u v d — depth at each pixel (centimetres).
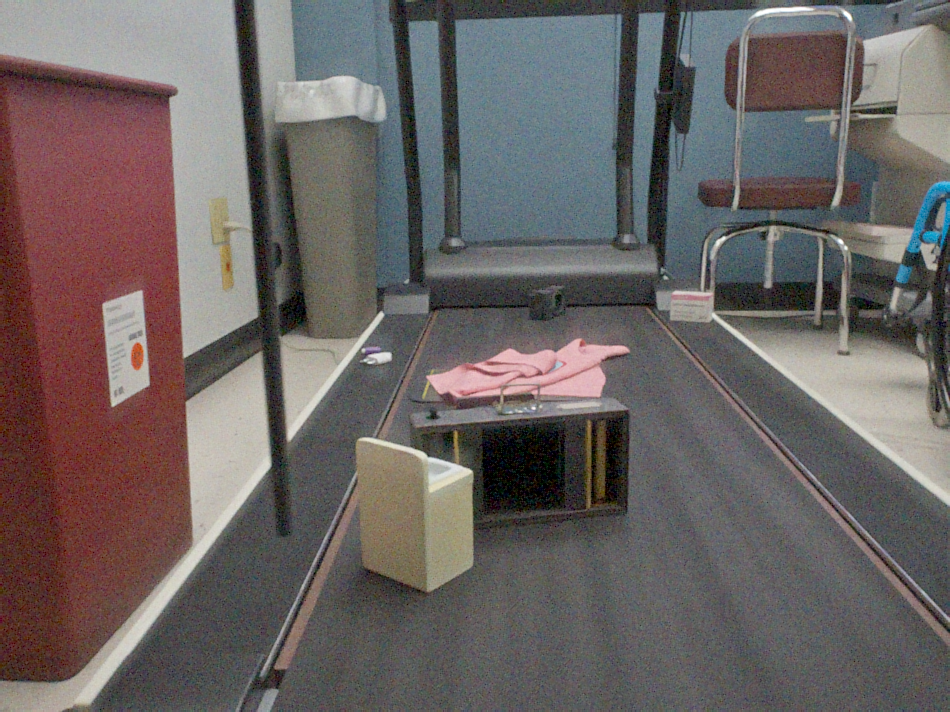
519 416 87.9
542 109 290.0
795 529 87.6
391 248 305.5
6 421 85.9
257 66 25.5
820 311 264.9
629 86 214.6
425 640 69.1
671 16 224.4
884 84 219.8
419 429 85.9
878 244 227.1
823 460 105.4
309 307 266.9
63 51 152.9
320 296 264.9
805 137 284.5
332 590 77.4
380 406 132.4
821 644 67.3
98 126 95.7
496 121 292.3
